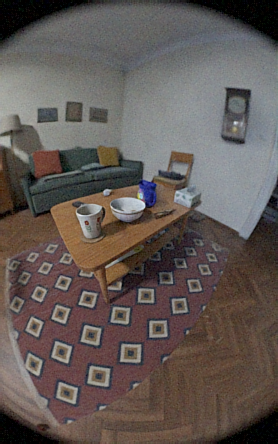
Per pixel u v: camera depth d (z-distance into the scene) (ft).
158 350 1.285
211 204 5.066
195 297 2.140
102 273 1.406
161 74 3.321
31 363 0.634
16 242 2.826
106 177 5.759
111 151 6.879
